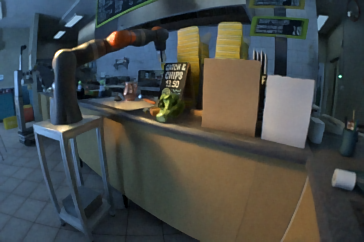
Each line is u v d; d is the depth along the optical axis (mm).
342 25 2259
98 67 5830
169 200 950
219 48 1024
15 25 3379
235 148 643
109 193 1202
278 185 571
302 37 868
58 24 4251
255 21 1048
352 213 183
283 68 1010
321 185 297
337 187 268
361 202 195
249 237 671
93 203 1089
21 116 2167
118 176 1256
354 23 1710
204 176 779
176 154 858
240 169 666
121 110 1114
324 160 417
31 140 2343
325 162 403
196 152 785
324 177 326
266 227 615
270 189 593
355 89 1922
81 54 936
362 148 467
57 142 2650
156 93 3265
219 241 782
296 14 2105
